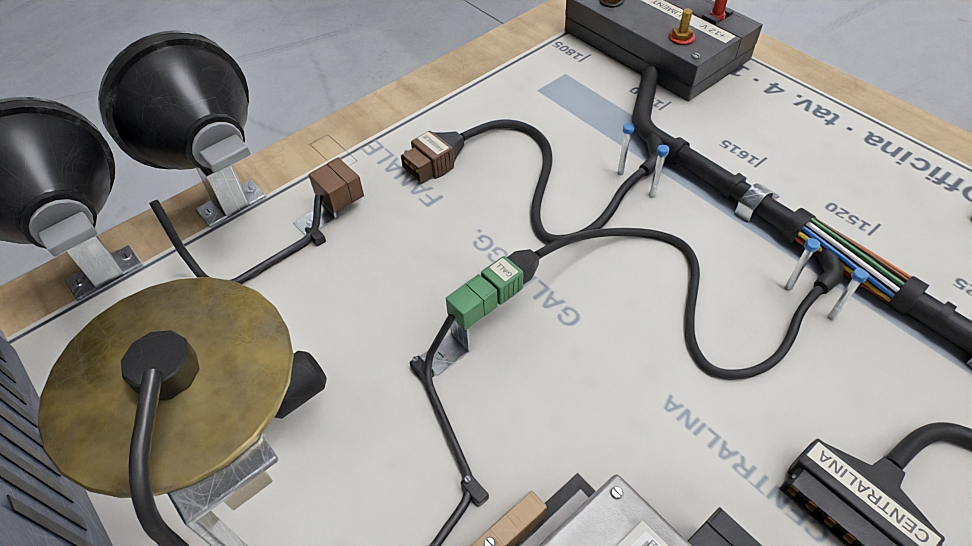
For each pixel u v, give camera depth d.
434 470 0.378
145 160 0.456
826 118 0.552
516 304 0.447
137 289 0.464
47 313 0.454
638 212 0.494
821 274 0.454
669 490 0.367
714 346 0.422
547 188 0.512
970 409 0.391
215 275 0.470
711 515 0.328
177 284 0.227
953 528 0.350
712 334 0.428
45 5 2.344
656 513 0.323
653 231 0.474
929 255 0.461
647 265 0.463
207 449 0.190
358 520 0.362
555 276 0.460
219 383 0.203
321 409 0.404
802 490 0.349
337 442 0.390
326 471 0.380
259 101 1.975
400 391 0.409
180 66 0.416
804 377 0.407
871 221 0.482
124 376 0.194
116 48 2.167
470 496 0.363
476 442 0.388
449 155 0.514
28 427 0.346
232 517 0.365
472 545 0.335
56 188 0.381
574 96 0.580
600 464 0.377
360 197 0.495
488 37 0.639
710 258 0.466
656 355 0.419
